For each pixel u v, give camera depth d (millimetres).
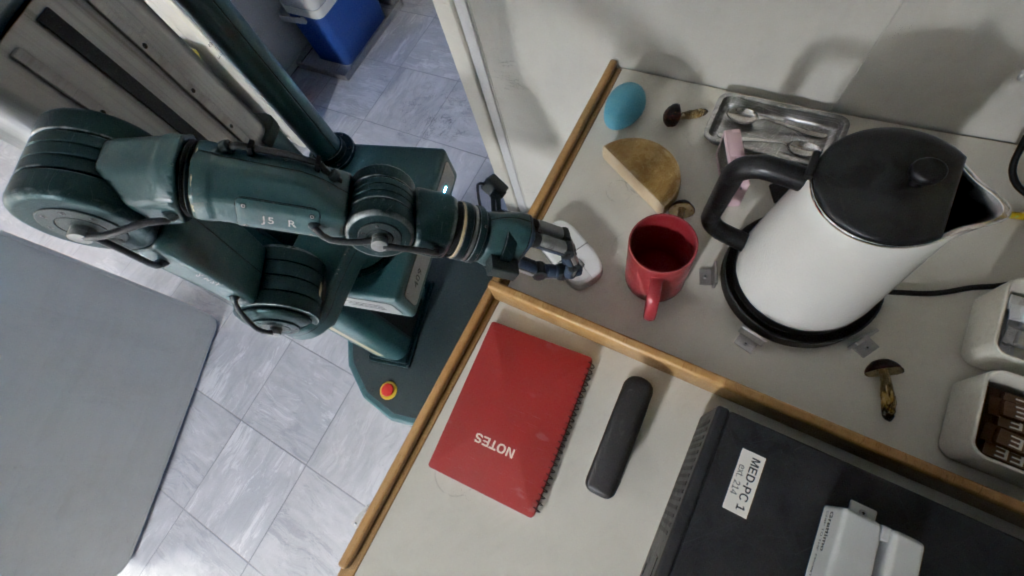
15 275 1103
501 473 566
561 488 557
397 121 1855
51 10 418
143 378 1402
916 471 456
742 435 450
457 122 1787
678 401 565
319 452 1414
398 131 1834
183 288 1768
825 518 403
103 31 457
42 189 328
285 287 553
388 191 404
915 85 589
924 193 377
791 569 405
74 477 1243
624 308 622
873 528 372
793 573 403
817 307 484
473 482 569
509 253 458
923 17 524
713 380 519
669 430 555
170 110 523
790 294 490
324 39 1935
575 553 528
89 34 447
